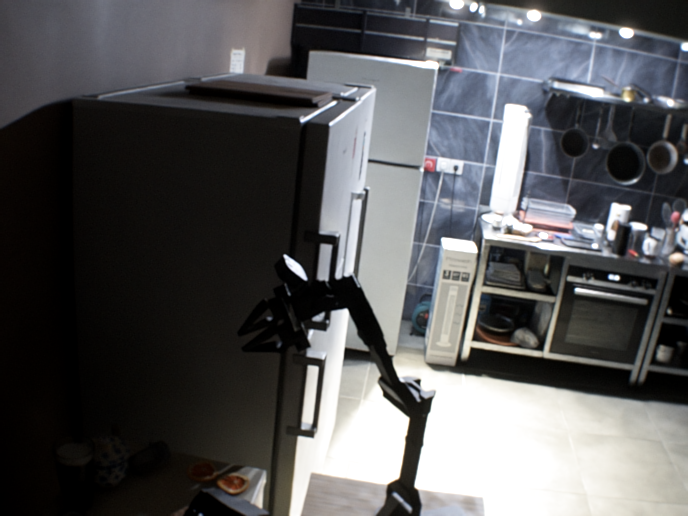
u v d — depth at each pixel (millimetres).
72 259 1768
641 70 4011
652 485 3106
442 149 4385
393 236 3911
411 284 4718
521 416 3680
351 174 2148
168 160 1565
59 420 1800
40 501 1720
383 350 1226
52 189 1602
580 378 4199
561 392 3994
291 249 1602
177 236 1624
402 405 1298
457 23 4108
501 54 4129
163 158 1565
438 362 4201
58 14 1471
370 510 1615
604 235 4336
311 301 1131
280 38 3824
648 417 3771
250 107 1646
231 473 1486
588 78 4087
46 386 1704
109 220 1639
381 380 1302
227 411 1765
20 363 1556
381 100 3671
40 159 1521
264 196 1559
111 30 1760
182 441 1822
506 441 3420
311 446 2177
